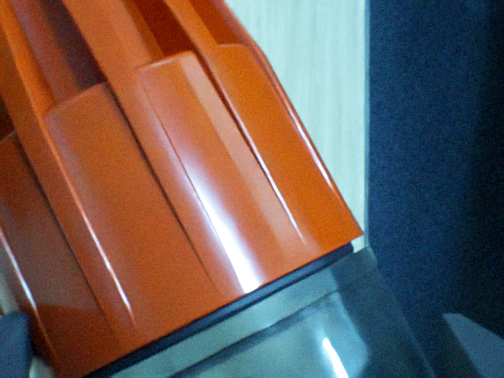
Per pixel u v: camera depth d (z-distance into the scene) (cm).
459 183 56.2
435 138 56.2
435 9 57.1
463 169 56.2
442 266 55.4
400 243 55.3
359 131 28.0
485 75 56.9
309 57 28.3
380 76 56.3
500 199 56.1
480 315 55.3
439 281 55.2
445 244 55.6
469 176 56.2
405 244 55.3
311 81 28.2
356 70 28.3
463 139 56.3
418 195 55.8
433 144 56.2
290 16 28.5
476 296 55.4
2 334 12.0
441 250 55.5
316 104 28.1
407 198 55.7
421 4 57.1
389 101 56.1
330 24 28.5
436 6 57.1
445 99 56.5
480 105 56.7
